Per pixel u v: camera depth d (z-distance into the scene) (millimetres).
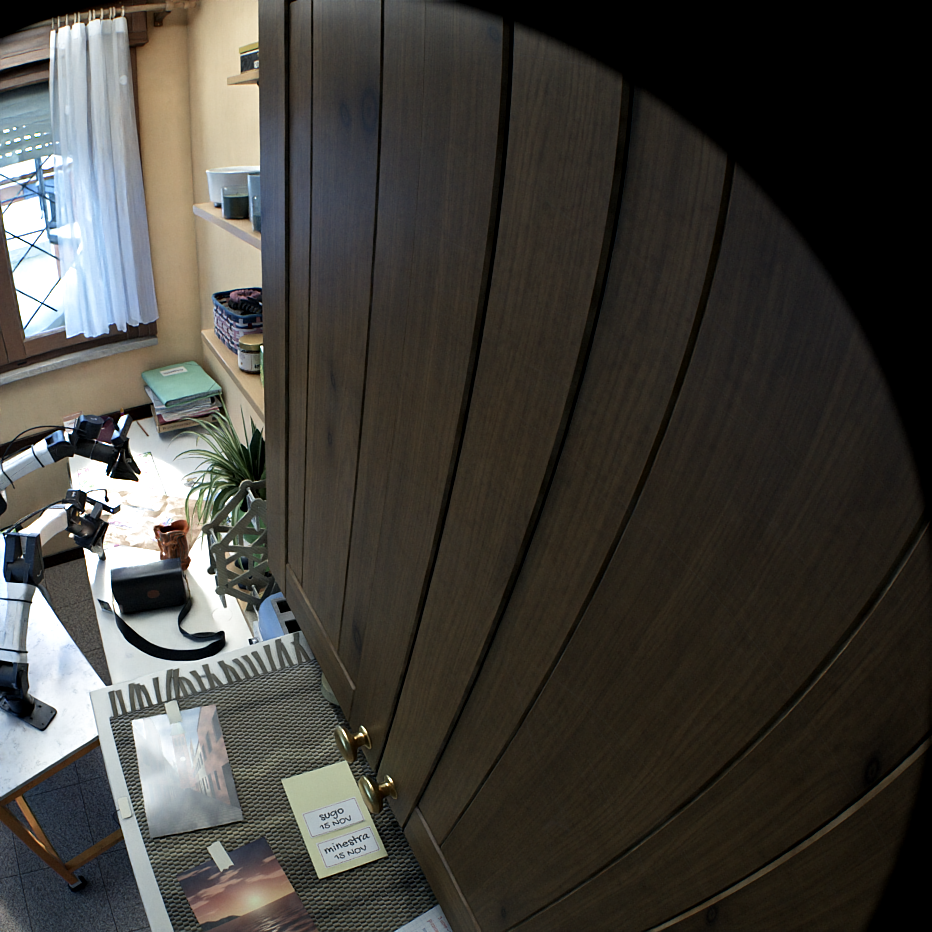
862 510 94
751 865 155
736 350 120
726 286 111
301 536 595
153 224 1838
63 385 2237
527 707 298
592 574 223
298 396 486
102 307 1803
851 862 105
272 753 665
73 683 1523
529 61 119
